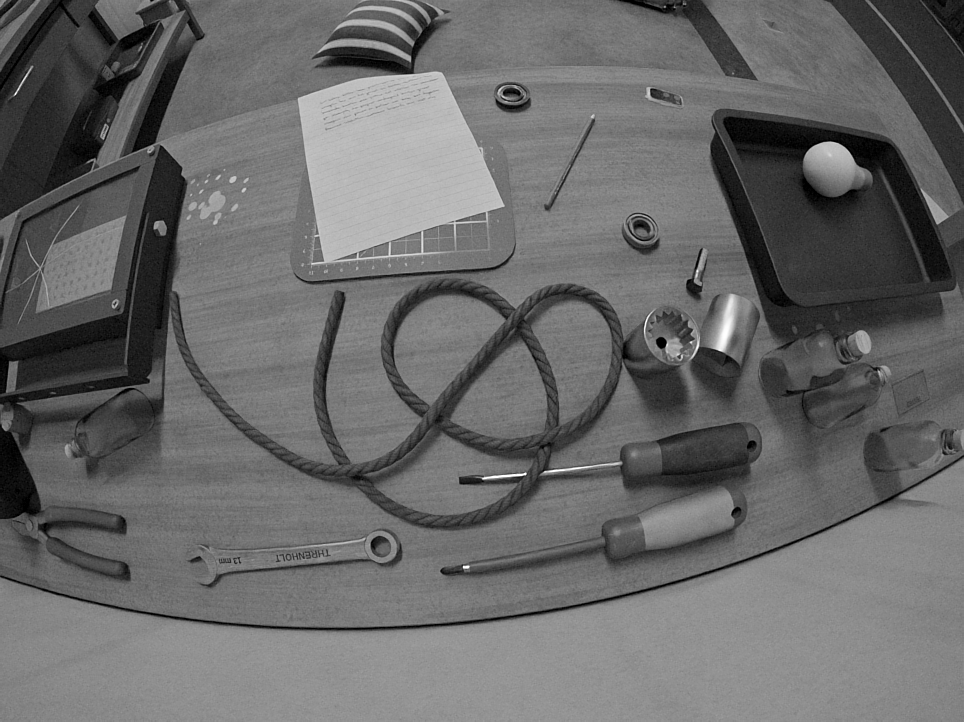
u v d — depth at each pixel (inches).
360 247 12.65
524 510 10.95
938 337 12.19
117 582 10.02
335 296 12.08
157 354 11.98
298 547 10.42
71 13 28.81
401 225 12.83
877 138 12.85
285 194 13.37
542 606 10.29
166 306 12.39
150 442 11.26
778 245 12.80
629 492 11.04
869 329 12.24
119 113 49.00
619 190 13.37
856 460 11.08
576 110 14.27
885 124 60.67
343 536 10.74
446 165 13.40
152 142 57.20
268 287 12.51
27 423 11.01
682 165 13.71
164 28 55.09
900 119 61.82
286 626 10.05
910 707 2.53
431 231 12.80
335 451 10.99
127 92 50.34
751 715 4.10
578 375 11.84
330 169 13.43
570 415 11.57
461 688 6.88
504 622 10.32
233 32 64.48
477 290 12.12
